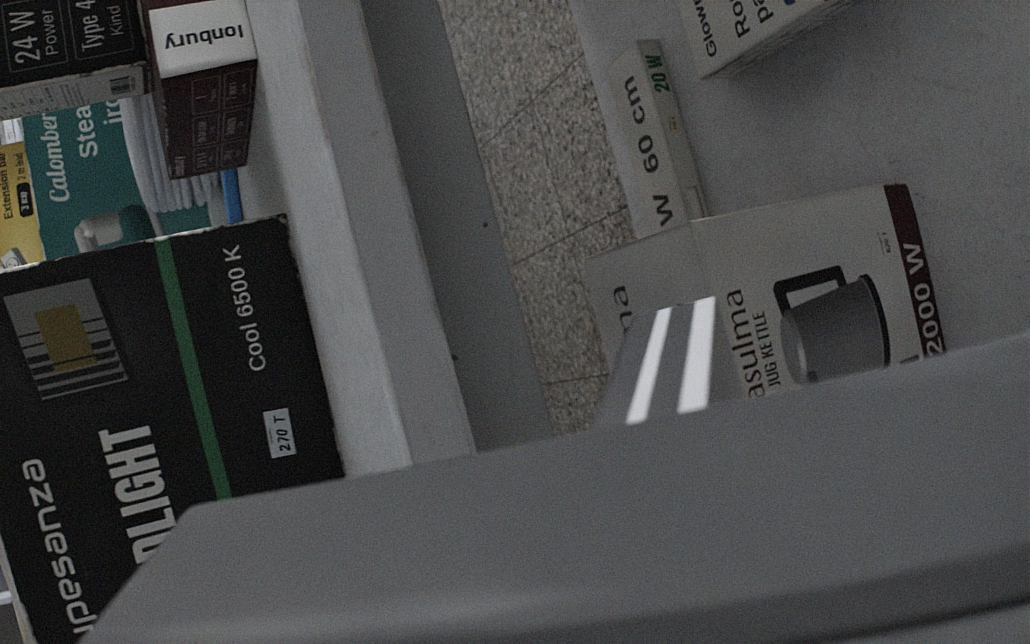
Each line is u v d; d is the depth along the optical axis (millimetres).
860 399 57
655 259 617
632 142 963
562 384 1923
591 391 1798
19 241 660
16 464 305
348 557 64
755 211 589
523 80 1746
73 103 386
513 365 305
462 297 301
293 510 74
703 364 100
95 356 318
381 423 274
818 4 642
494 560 57
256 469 345
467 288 302
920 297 650
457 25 1987
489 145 1982
